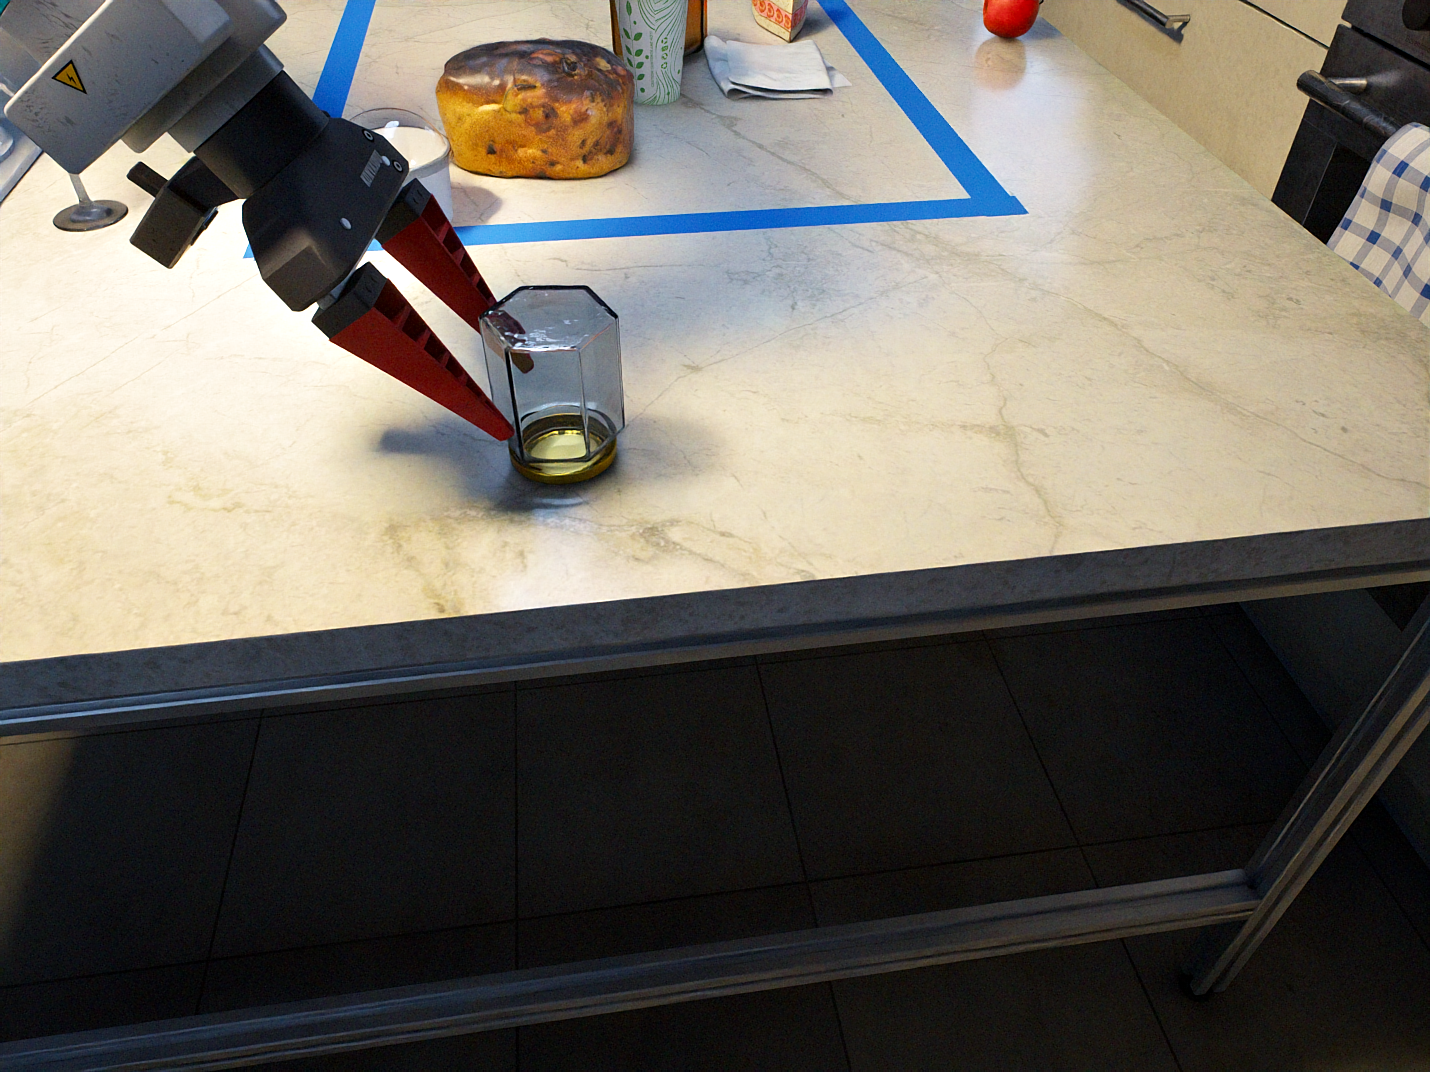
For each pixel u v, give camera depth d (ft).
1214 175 3.131
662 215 2.904
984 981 3.647
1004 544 1.915
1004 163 3.186
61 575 1.839
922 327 2.476
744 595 1.844
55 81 1.424
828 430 2.171
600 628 1.846
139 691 1.781
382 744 4.374
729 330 2.460
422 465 2.075
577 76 2.918
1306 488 2.041
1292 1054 3.472
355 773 4.267
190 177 1.689
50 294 2.562
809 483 2.042
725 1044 3.484
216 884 3.899
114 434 2.144
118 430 2.154
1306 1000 3.606
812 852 4.014
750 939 3.015
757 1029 3.521
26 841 4.027
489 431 1.907
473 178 3.079
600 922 3.798
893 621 2.021
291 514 1.964
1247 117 4.314
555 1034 3.504
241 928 3.772
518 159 3.021
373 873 3.937
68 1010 3.552
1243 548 1.960
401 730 4.429
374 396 2.250
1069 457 2.109
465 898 3.864
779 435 2.157
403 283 2.614
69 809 4.133
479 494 2.010
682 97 3.579
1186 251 2.770
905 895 3.885
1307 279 2.661
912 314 2.520
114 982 3.624
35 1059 2.781
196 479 2.038
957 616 2.032
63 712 1.845
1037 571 1.917
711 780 4.253
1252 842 4.060
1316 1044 3.497
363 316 1.654
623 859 3.986
